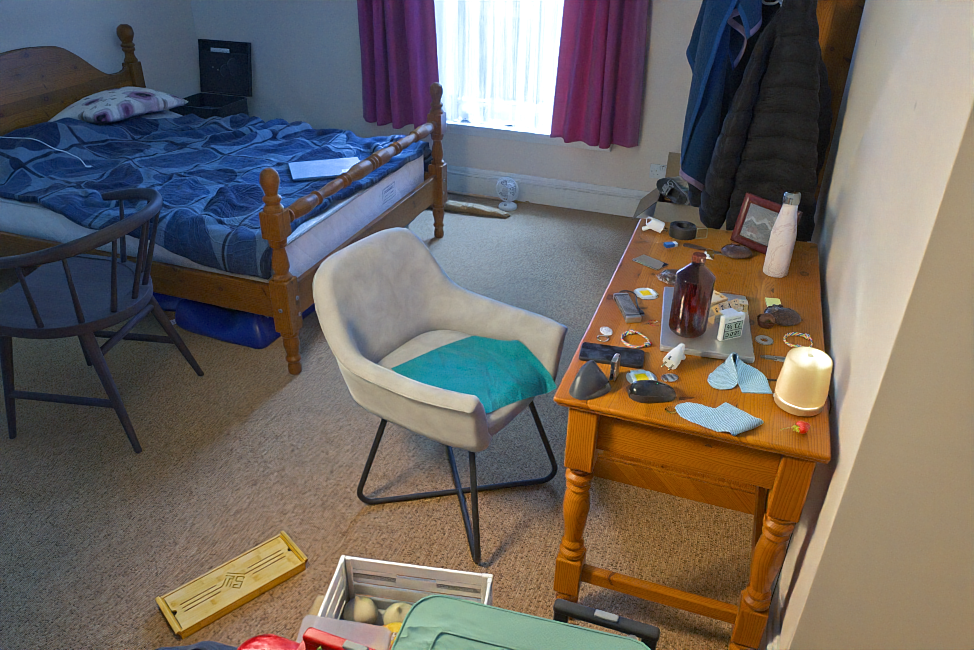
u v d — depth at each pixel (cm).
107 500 237.6
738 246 230.8
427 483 247.4
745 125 244.3
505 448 263.7
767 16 268.4
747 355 175.5
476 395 208.6
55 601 203.1
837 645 158.2
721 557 221.2
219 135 393.4
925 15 146.0
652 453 166.5
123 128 392.8
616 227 440.9
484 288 370.2
